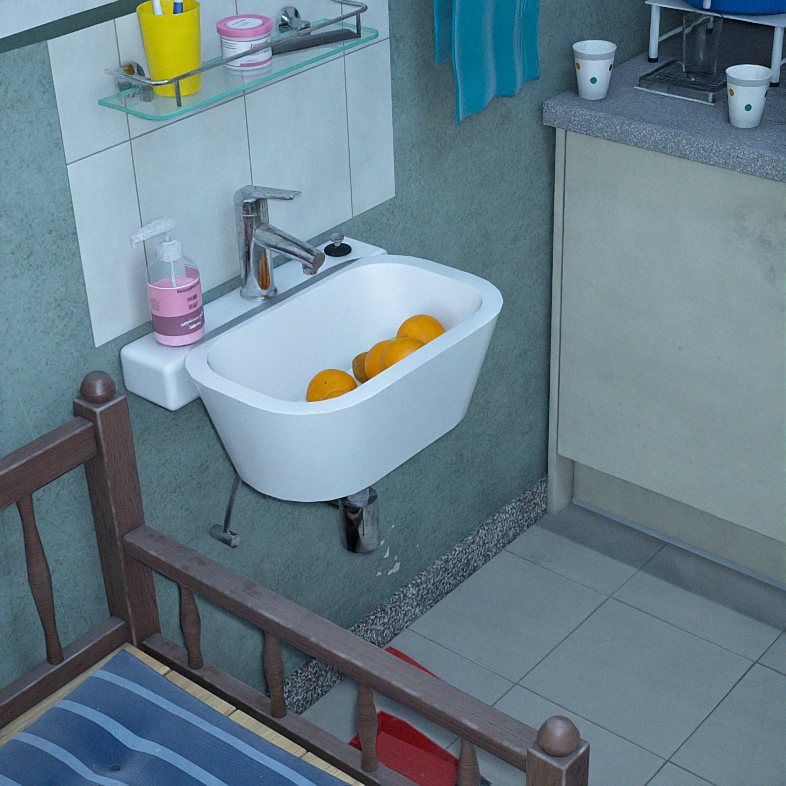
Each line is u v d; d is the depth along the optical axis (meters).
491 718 1.594
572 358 2.734
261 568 2.281
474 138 2.373
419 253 2.352
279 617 1.755
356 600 2.522
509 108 2.425
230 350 1.909
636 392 2.668
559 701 2.483
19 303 1.745
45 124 1.694
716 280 2.452
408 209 2.293
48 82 1.679
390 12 2.112
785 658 2.557
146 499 2.026
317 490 1.833
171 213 1.892
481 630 2.650
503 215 2.511
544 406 2.832
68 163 1.735
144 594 1.981
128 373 1.892
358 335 2.086
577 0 2.485
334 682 2.525
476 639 2.629
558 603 2.709
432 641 2.631
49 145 1.708
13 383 1.776
